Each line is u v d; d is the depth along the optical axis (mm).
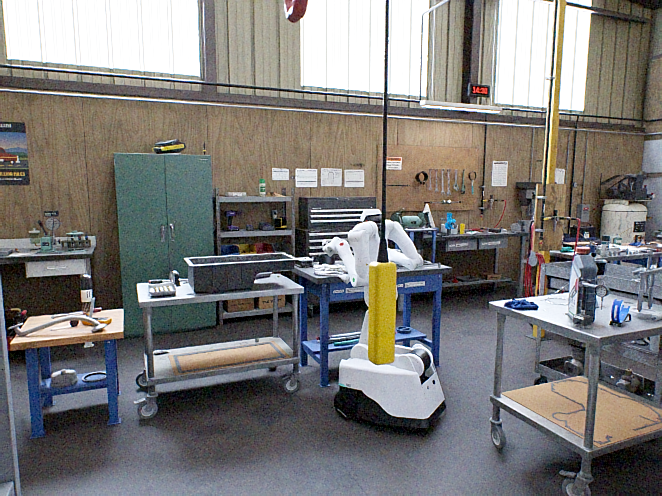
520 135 7022
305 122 5695
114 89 4851
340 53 5969
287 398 3432
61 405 3313
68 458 2671
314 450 2758
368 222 3011
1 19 4572
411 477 2505
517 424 3065
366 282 2917
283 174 5667
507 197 7074
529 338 4801
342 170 5964
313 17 5774
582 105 7707
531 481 2473
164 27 5141
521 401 2716
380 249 1206
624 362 4152
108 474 2524
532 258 4658
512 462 2643
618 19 7783
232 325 5221
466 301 6337
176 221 4795
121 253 4630
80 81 4922
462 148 6610
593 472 2553
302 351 4027
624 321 2293
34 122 4616
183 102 5075
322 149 5823
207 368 3269
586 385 2937
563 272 3321
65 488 2406
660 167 7884
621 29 7841
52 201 4760
